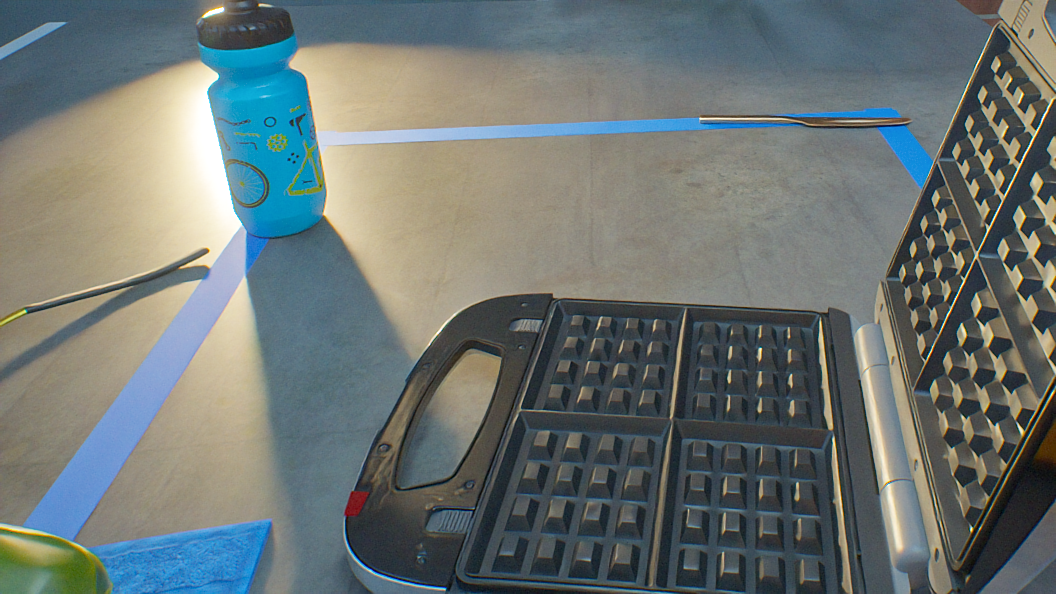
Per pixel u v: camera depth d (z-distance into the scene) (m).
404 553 0.446
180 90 1.092
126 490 0.534
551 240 0.766
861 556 0.441
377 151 0.931
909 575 0.432
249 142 0.734
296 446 0.558
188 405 0.594
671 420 0.522
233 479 0.537
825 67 1.137
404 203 0.829
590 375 0.563
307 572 0.479
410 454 0.548
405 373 0.615
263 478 0.536
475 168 0.892
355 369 0.620
